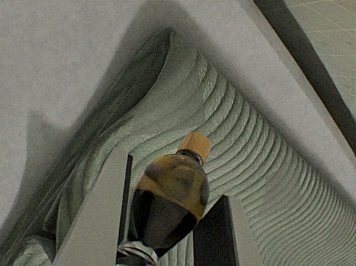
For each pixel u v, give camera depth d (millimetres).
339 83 800
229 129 515
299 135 693
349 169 848
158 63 465
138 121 442
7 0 363
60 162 459
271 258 767
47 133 444
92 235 95
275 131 622
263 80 590
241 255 117
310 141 719
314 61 797
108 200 107
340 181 847
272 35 572
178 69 440
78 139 459
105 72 451
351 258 953
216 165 531
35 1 379
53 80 424
